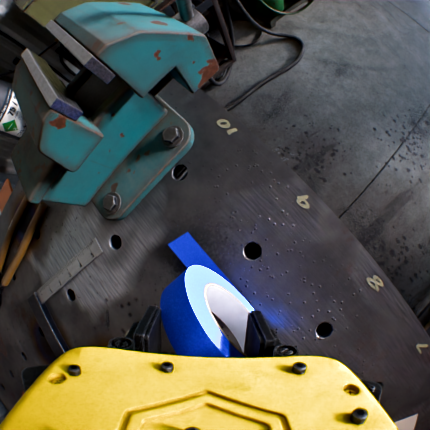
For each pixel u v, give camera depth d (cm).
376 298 19.0
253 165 22.8
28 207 30.5
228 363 7.0
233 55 103.2
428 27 87.1
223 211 23.2
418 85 91.8
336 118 104.2
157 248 24.7
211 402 5.1
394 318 18.3
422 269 88.7
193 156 24.3
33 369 7.3
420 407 15.6
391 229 94.9
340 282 20.1
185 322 13.0
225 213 23.2
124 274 25.5
